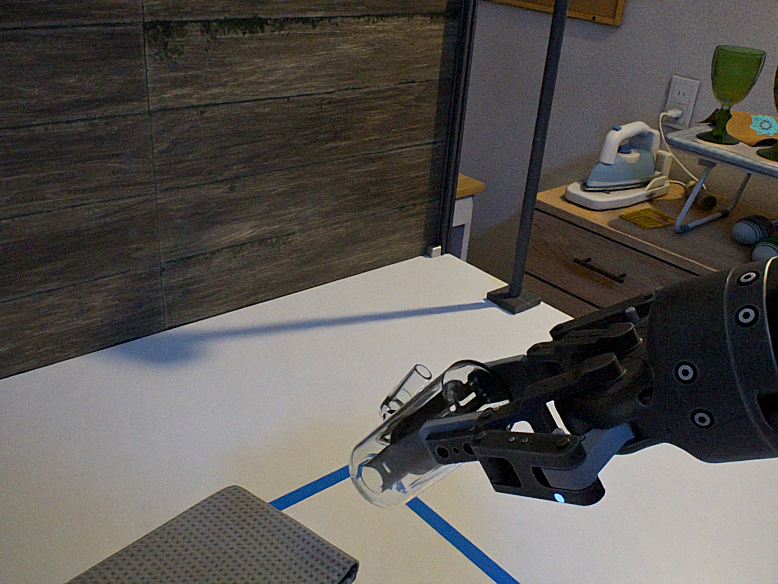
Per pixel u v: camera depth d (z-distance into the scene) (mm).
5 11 767
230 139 988
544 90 1038
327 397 930
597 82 2037
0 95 794
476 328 1107
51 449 810
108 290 959
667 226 1635
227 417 881
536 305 1180
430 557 718
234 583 651
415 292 1192
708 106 1830
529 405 336
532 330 1114
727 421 282
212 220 1018
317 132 1073
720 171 1847
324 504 769
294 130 1047
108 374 938
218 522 711
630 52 1945
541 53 2147
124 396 901
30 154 835
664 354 293
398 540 733
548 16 2100
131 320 997
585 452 293
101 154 886
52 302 917
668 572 723
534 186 1096
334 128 1090
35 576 665
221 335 1037
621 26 1946
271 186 1058
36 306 906
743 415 277
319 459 828
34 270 888
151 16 862
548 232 1732
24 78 802
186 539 690
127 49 859
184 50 902
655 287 1561
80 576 643
